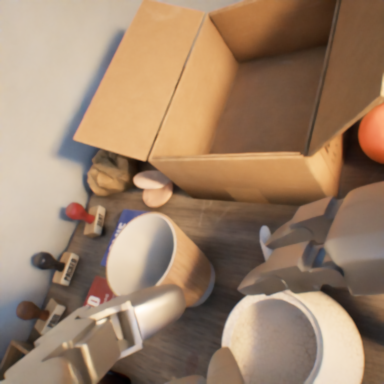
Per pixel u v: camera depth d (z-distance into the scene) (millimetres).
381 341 323
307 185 376
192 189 501
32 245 628
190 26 537
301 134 477
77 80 686
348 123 263
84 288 583
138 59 517
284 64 558
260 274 256
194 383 198
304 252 239
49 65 639
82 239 647
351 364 282
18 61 594
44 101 635
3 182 584
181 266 375
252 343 378
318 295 319
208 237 489
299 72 532
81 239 648
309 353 347
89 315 174
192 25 538
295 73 536
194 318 444
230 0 1097
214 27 558
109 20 739
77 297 582
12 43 584
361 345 302
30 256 626
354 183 409
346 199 248
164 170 468
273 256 261
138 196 615
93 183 643
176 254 364
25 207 616
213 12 538
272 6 491
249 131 533
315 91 498
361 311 344
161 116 482
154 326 183
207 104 552
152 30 536
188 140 518
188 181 477
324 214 265
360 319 341
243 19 527
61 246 673
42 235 642
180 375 419
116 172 613
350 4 353
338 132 276
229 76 598
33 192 626
